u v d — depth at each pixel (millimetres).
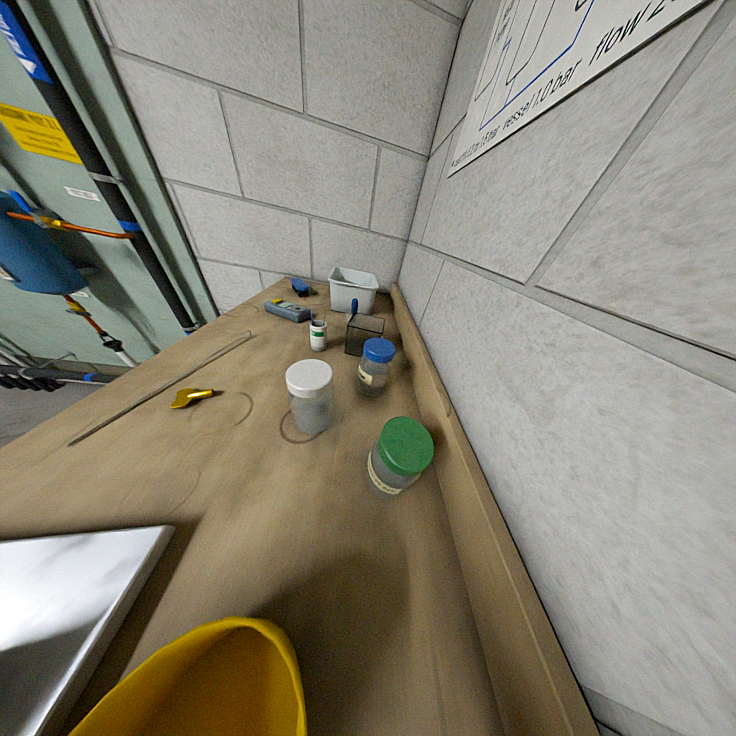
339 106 461
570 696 88
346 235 651
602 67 118
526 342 153
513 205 185
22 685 86
